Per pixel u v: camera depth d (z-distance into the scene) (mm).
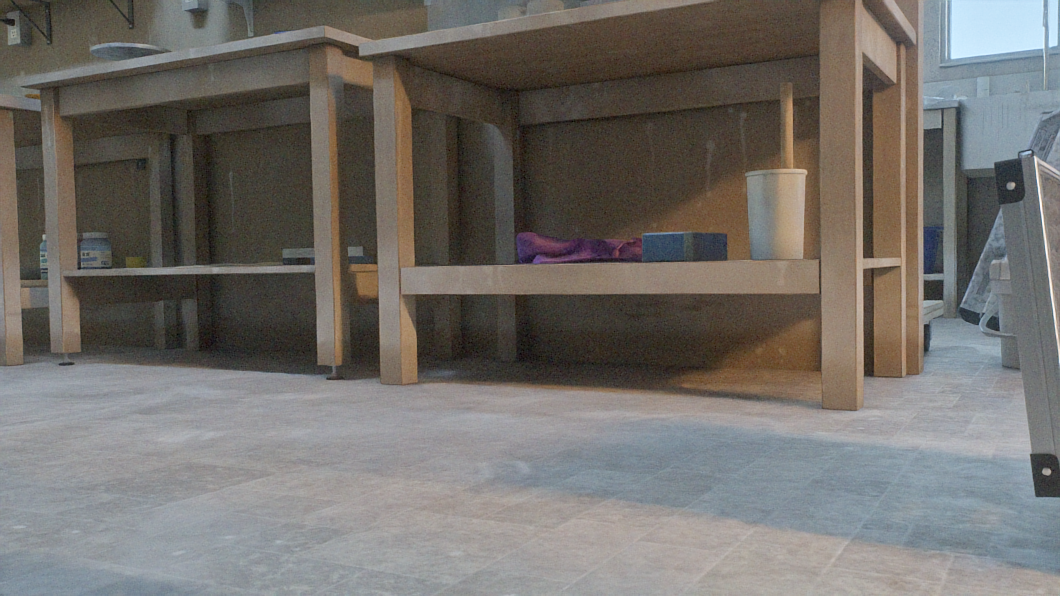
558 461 1269
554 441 1412
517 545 895
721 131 2318
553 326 2564
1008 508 998
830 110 1639
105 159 3318
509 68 2251
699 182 2350
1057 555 841
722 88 2280
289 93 2826
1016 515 971
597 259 2063
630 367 2378
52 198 2683
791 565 823
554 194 2546
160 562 867
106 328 3445
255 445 1428
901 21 1916
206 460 1324
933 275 4033
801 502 1034
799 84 2192
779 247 1814
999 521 950
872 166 2091
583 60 2178
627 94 2398
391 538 927
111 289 2843
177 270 2466
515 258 2539
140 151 3231
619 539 908
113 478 1224
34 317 3641
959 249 4474
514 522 975
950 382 1991
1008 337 2200
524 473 1201
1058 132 3148
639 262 1917
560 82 2437
